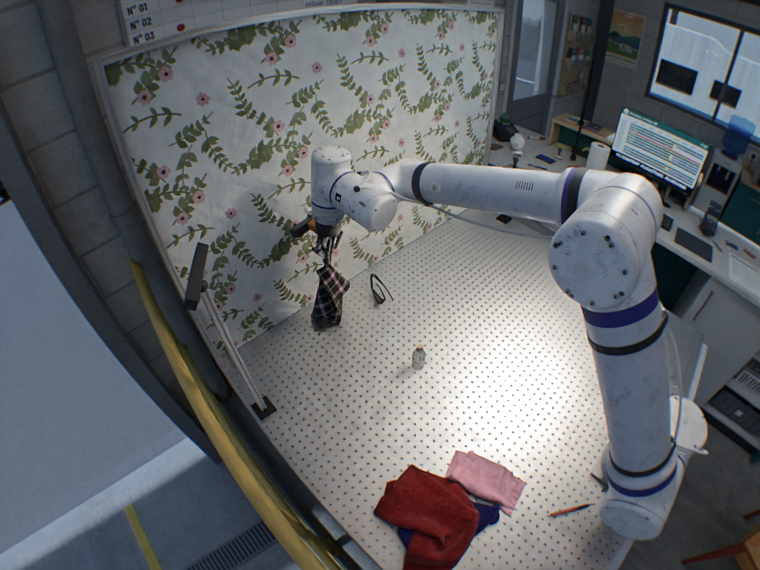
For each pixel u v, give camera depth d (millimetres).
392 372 1146
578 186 558
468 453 928
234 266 1036
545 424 977
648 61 2703
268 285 1169
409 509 804
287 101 876
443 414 1027
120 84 570
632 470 533
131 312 1396
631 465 531
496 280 1431
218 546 1778
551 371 1112
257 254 1075
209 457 2111
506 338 1221
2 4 534
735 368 1352
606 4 2678
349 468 913
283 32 754
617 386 494
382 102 1092
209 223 907
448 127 1378
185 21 950
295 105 899
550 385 1074
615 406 514
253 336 1234
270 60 777
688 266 1872
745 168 2391
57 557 1502
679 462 580
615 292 419
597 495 795
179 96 678
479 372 1128
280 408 1048
